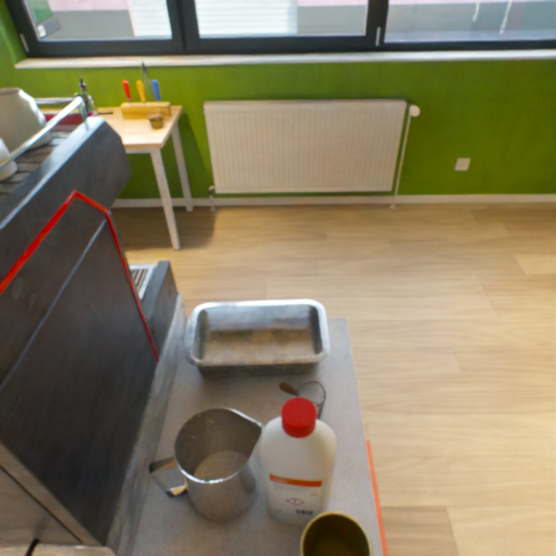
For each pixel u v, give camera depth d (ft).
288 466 1.502
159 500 2.012
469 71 7.980
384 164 8.950
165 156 9.164
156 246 8.727
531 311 7.089
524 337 6.646
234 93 8.270
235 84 8.156
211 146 8.690
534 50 8.085
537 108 8.442
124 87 7.512
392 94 8.273
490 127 8.707
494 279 7.744
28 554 1.461
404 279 7.786
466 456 5.172
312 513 1.782
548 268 7.965
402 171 9.392
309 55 8.045
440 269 7.994
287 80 8.105
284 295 7.504
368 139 8.570
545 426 5.460
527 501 4.752
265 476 1.641
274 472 1.564
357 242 8.716
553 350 6.432
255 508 1.978
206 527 1.917
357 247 8.581
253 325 2.840
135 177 9.505
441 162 9.240
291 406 1.444
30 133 1.468
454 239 8.747
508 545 4.417
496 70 7.967
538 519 4.606
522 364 6.238
